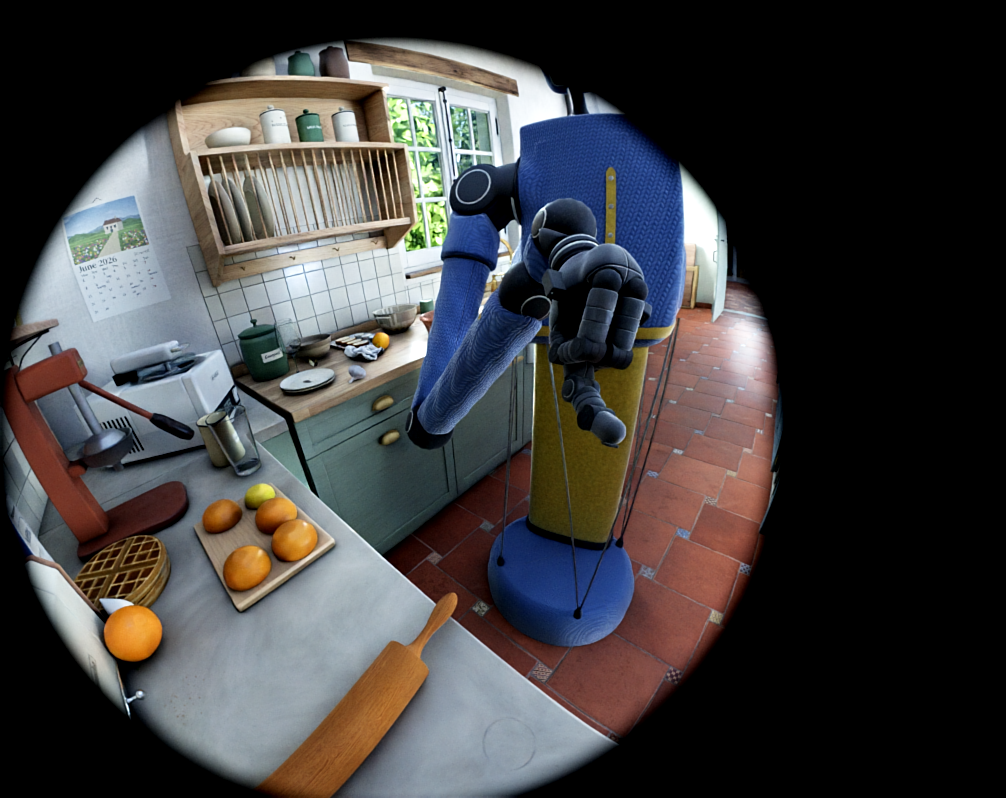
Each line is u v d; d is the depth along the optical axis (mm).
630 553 1385
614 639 1093
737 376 2524
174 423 700
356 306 1795
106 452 570
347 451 1243
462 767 266
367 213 1688
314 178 1472
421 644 355
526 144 644
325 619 431
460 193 738
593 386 321
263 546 545
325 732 274
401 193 1553
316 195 1503
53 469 542
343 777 251
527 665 1089
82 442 1183
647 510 1567
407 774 268
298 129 1238
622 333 293
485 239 736
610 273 277
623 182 565
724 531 1342
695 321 3909
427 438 792
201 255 1284
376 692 300
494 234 744
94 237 1038
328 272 1644
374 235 1738
